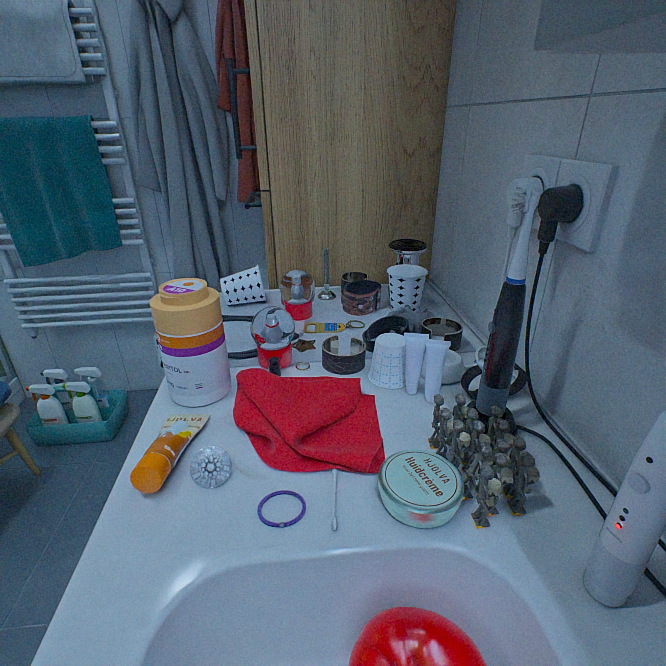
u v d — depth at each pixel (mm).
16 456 1665
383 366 550
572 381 465
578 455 437
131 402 1972
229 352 635
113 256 1754
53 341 1901
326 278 821
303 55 719
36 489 1512
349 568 352
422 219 869
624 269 383
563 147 457
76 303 1747
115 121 1459
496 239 617
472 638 348
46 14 1280
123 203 1583
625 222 379
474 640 347
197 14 1415
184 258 1664
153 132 1481
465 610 352
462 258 744
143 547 355
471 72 666
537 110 500
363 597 360
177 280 513
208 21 1426
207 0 1401
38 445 1708
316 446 450
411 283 725
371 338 663
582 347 445
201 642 331
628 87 367
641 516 264
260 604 352
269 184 822
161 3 1314
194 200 1600
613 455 410
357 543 355
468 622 351
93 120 1470
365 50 725
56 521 1389
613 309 399
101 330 1899
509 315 401
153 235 1731
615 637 288
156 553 350
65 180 1522
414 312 690
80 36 1374
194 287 491
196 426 481
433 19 714
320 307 797
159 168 1538
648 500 258
